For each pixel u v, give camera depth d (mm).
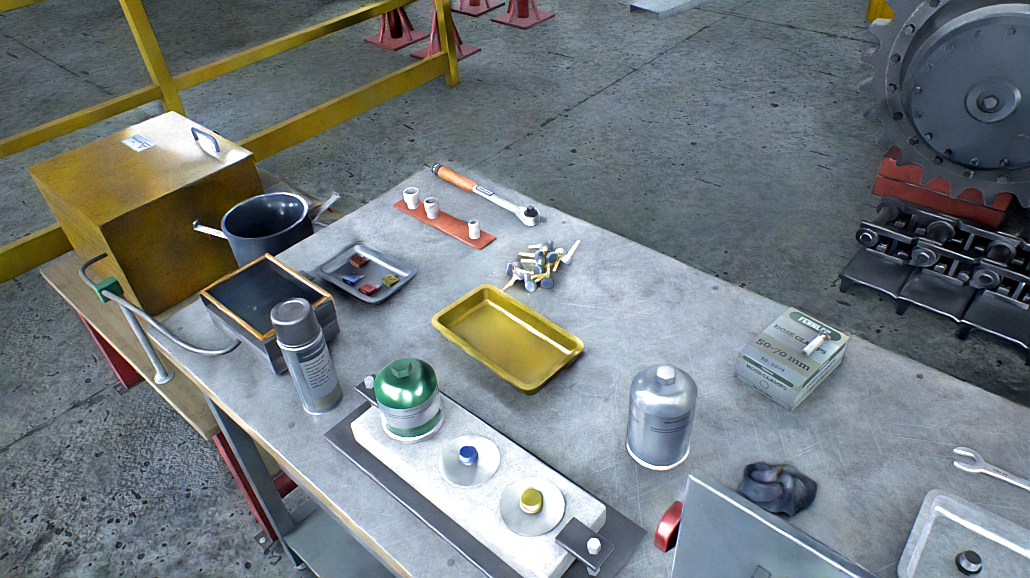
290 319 994
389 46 4733
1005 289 2354
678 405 916
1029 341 2239
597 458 1018
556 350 1190
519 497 907
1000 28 1894
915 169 2880
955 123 2087
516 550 855
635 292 1302
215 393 1161
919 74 2087
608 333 1221
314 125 3553
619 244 1421
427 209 1504
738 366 1107
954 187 2367
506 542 864
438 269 1389
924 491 948
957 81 2025
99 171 1877
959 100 2047
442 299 1317
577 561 884
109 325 1861
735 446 1022
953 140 2117
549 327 1196
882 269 2541
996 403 1056
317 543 1701
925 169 2400
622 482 985
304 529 1733
